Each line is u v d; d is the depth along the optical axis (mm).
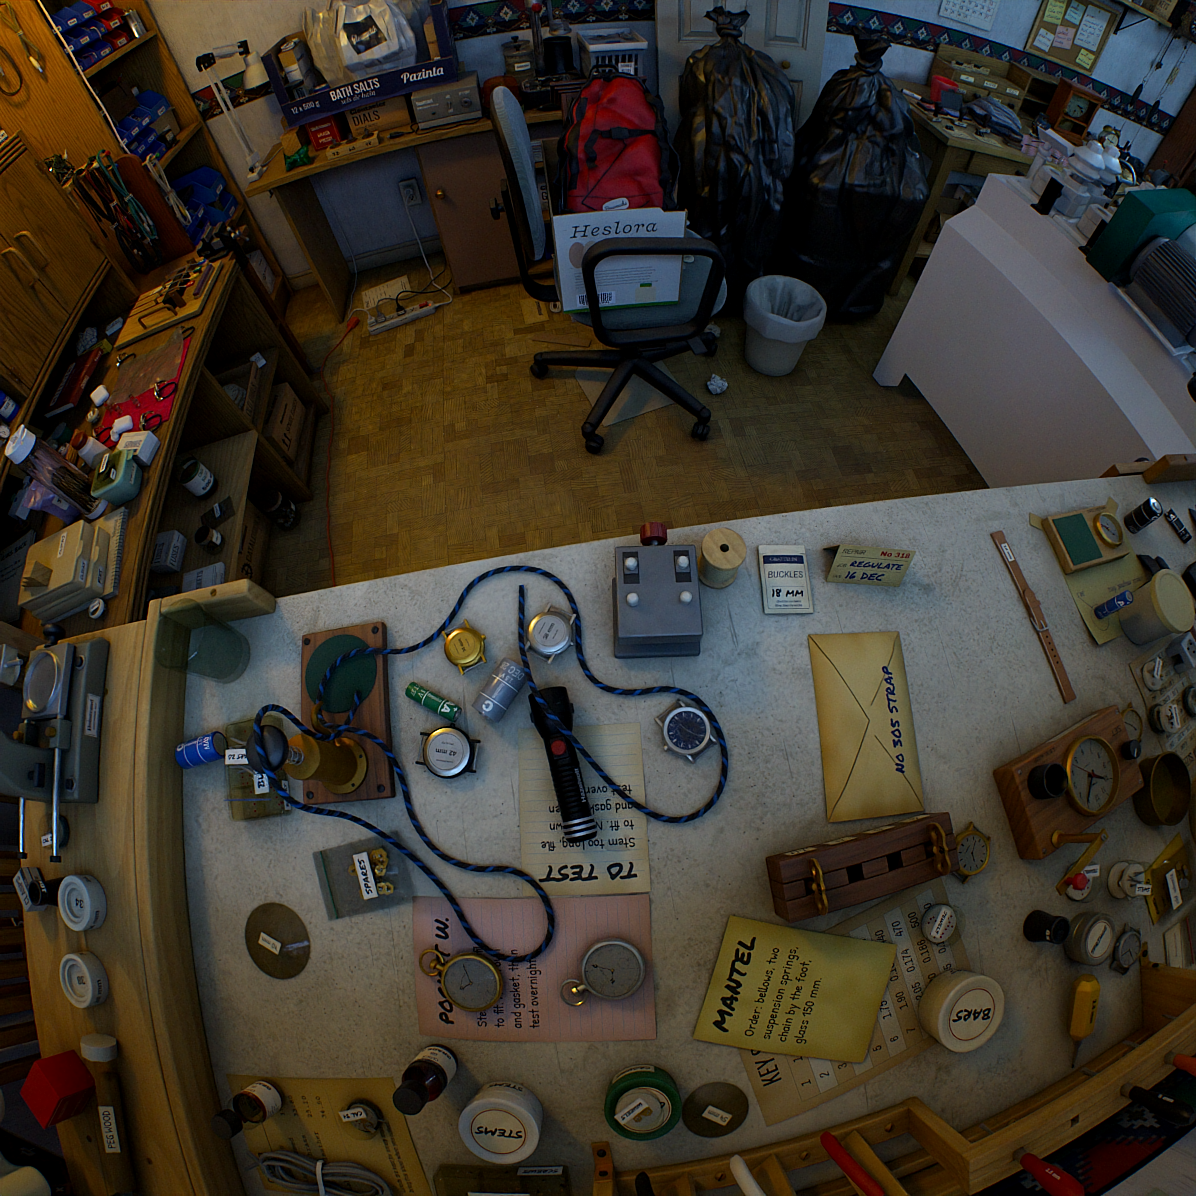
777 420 1651
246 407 1298
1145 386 823
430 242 2029
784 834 401
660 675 453
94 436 916
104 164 881
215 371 1426
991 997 305
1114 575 459
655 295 1167
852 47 1303
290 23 1022
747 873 393
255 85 1097
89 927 321
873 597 467
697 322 1175
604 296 1158
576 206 978
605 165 936
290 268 1967
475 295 1943
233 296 1224
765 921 378
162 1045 299
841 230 1430
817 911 344
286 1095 329
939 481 1552
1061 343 950
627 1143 316
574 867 401
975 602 459
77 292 872
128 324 1062
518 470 1623
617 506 1562
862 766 405
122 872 354
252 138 1370
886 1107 308
